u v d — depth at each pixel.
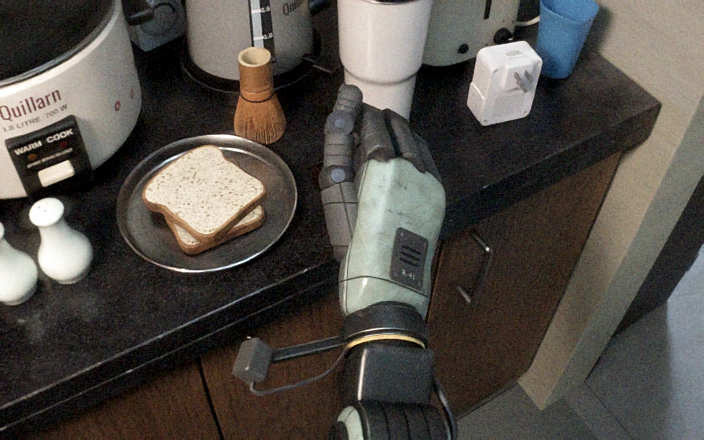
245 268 0.688
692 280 1.718
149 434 0.793
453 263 0.906
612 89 0.885
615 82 0.894
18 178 0.680
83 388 0.624
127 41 0.729
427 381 0.486
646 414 1.477
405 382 0.481
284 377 0.872
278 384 0.876
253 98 0.759
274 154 0.767
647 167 0.956
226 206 0.702
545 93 0.874
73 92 0.653
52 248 0.635
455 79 0.886
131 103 0.752
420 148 0.587
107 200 0.740
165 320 0.646
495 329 1.160
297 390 0.917
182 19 0.918
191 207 0.700
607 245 1.096
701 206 1.308
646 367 1.554
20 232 0.708
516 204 0.890
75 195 0.744
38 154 0.658
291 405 0.939
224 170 0.734
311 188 0.758
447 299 0.972
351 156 0.544
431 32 0.842
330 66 0.831
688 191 1.039
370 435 0.436
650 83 0.893
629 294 1.239
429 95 0.864
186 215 0.693
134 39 0.904
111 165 0.774
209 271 0.664
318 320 0.819
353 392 0.476
